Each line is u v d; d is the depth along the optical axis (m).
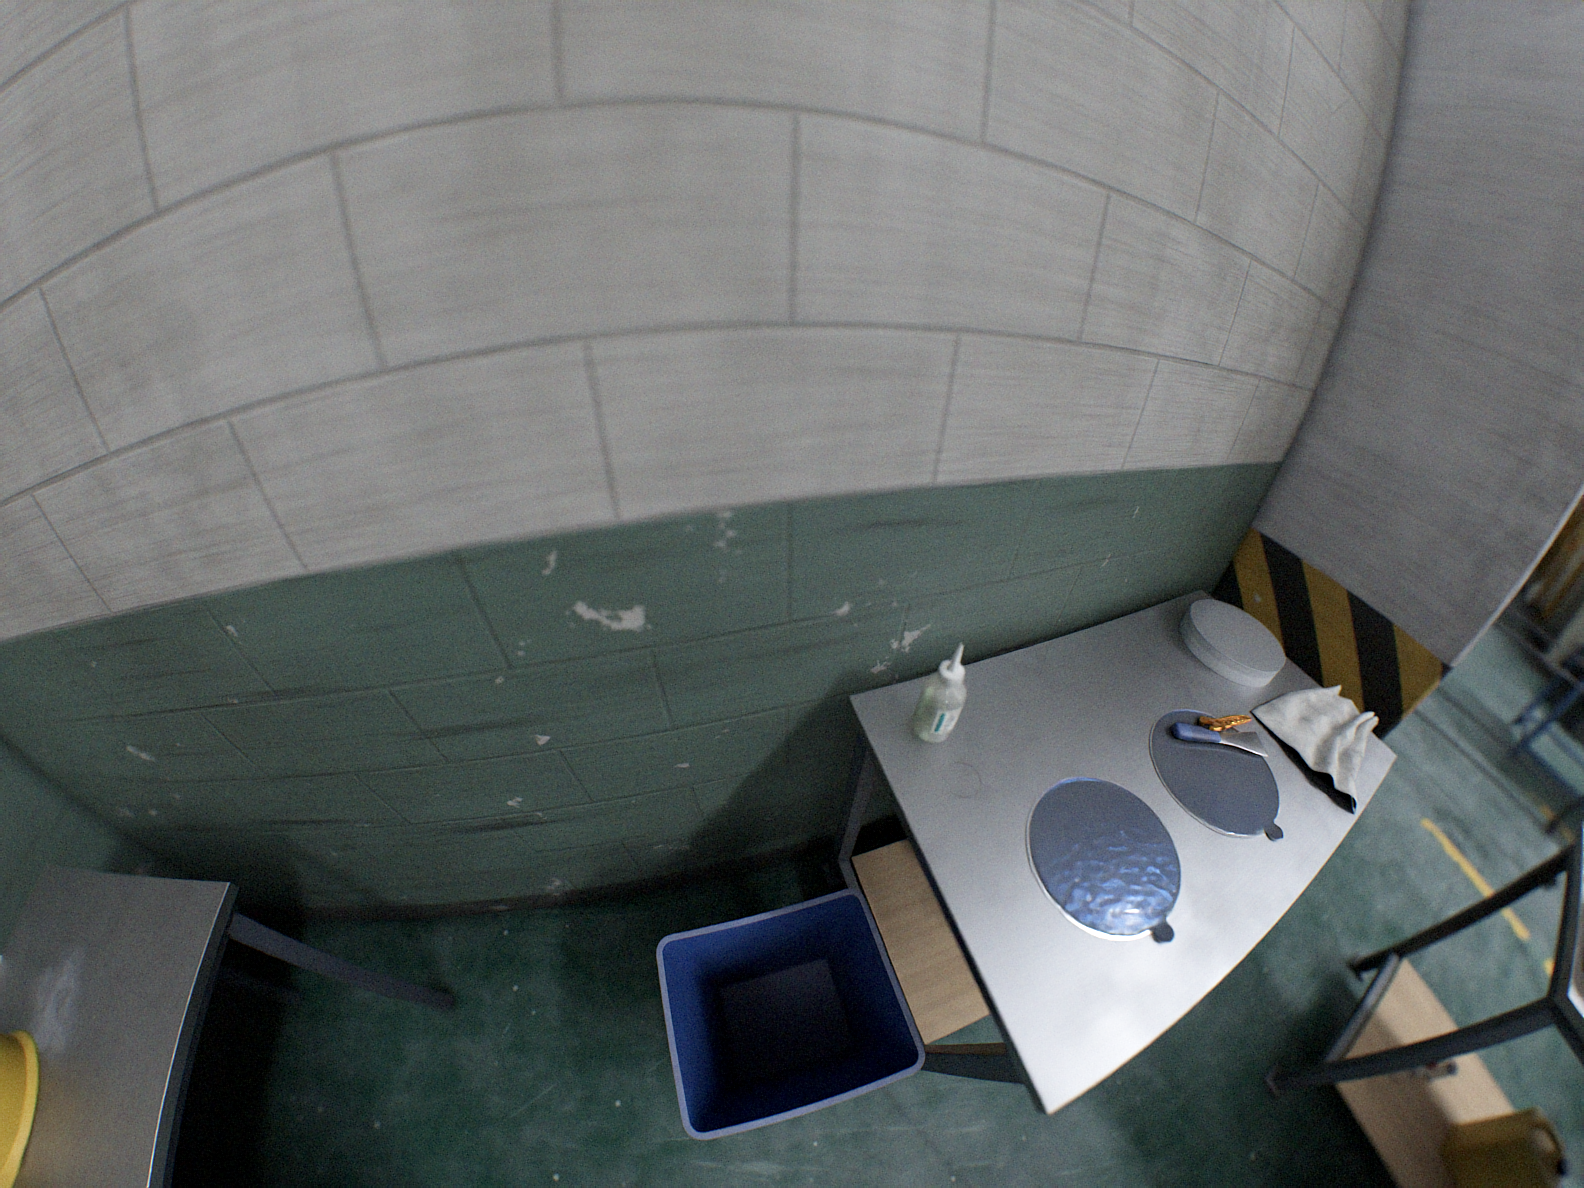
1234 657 0.717
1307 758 0.542
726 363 0.424
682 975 0.679
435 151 0.241
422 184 0.252
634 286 0.358
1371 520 0.672
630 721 0.679
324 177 0.216
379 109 0.205
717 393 0.438
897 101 0.314
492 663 0.540
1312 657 0.836
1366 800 0.468
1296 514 0.853
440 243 0.284
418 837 0.720
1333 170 0.423
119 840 0.445
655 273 0.357
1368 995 0.537
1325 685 0.800
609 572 0.519
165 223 0.165
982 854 0.509
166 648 0.349
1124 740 0.638
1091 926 0.417
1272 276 0.529
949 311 0.452
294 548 0.369
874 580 0.652
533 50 0.222
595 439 0.427
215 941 0.308
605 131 0.277
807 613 0.651
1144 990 0.347
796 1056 0.799
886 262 0.405
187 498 0.289
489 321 0.334
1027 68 0.308
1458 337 0.416
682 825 0.928
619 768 0.743
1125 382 0.575
